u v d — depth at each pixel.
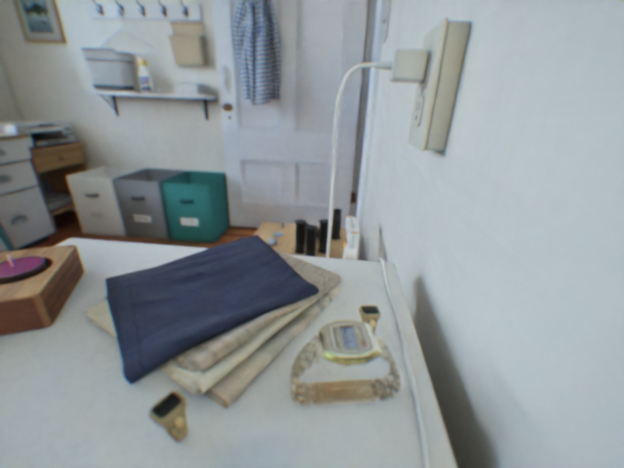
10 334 0.242
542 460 0.143
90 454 0.164
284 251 1.035
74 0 2.017
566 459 0.129
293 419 0.186
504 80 0.202
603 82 0.124
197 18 1.976
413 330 0.265
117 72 2.033
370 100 1.057
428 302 0.327
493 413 0.187
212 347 0.209
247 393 0.202
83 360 0.222
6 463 0.159
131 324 0.238
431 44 0.297
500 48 0.210
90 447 0.167
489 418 0.191
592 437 0.117
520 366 0.164
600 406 0.115
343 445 0.173
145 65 2.055
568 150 0.140
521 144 0.178
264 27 1.802
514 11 0.196
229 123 2.128
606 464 0.111
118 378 0.209
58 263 0.280
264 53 1.843
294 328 0.248
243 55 1.891
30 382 0.203
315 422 0.185
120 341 0.229
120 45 2.101
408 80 0.305
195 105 2.215
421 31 0.450
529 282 0.161
